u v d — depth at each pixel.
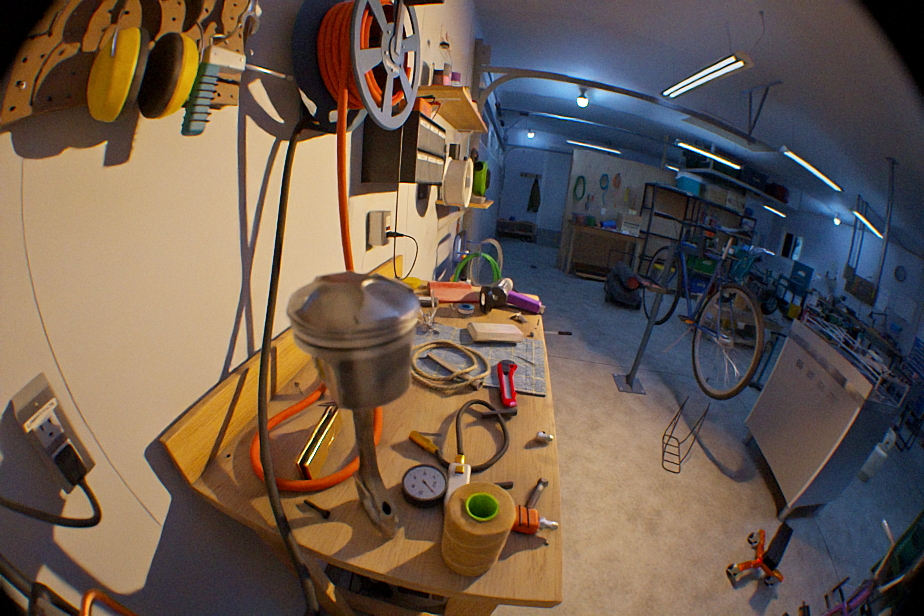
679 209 4.472
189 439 0.323
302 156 0.527
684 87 1.565
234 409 0.420
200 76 0.188
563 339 2.861
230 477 0.353
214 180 0.339
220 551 0.386
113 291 0.216
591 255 5.183
